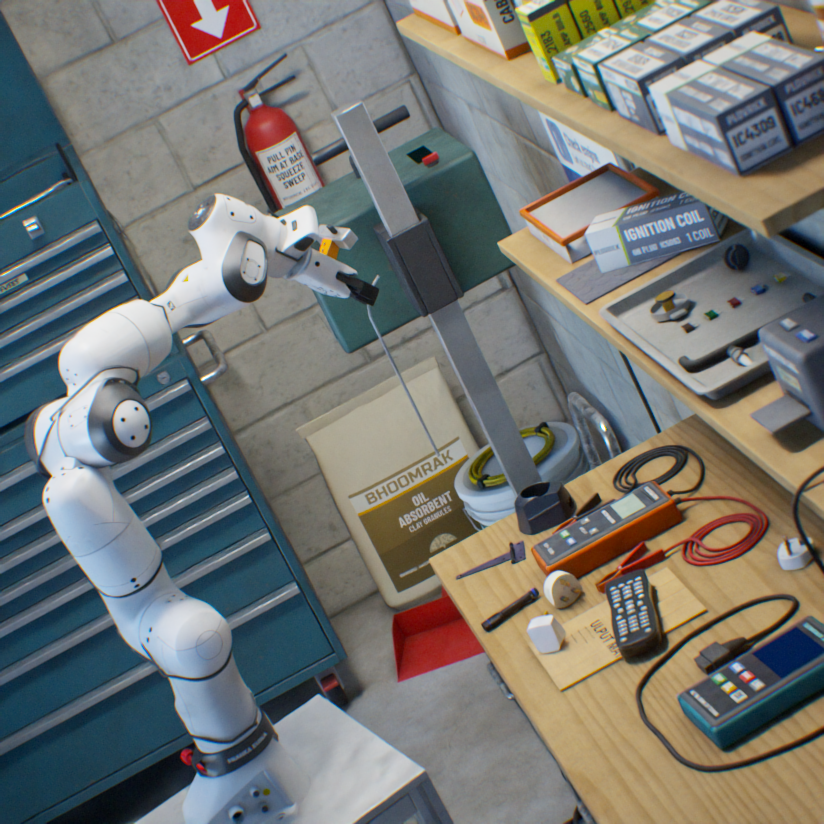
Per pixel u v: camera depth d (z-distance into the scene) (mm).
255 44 5164
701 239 2993
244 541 4933
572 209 3293
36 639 4890
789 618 2891
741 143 1989
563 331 5127
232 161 5234
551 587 3177
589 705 2924
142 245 5244
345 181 4305
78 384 3111
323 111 5249
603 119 2355
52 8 5031
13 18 5018
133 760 5032
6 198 5042
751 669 2754
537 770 4565
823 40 2252
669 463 3461
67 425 3073
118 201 5199
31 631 4882
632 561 3214
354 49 5223
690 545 3180
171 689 5002
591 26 2546
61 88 5089
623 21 2500
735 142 1988
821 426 2338
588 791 2743
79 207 4657
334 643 5063
